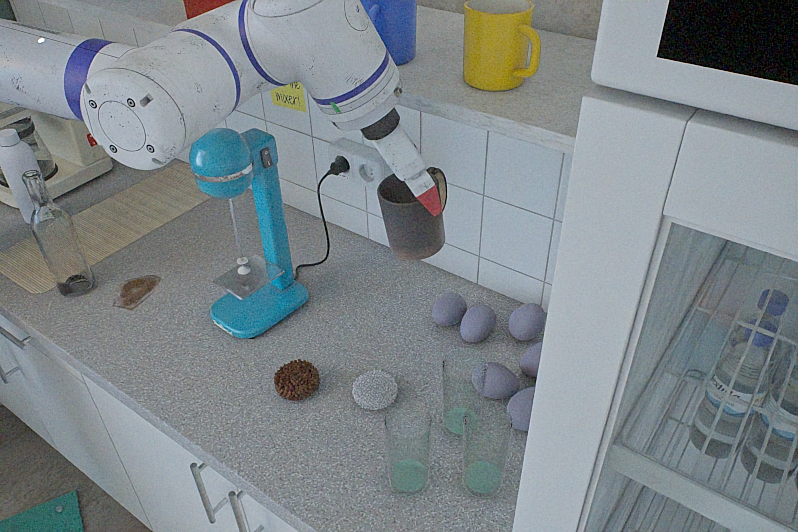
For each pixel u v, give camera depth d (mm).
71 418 1613
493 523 915
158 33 1042
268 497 953
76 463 1865
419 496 950
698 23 273
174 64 615
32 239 1471
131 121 598
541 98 783
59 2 1168
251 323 1214
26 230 1505
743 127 288
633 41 293
